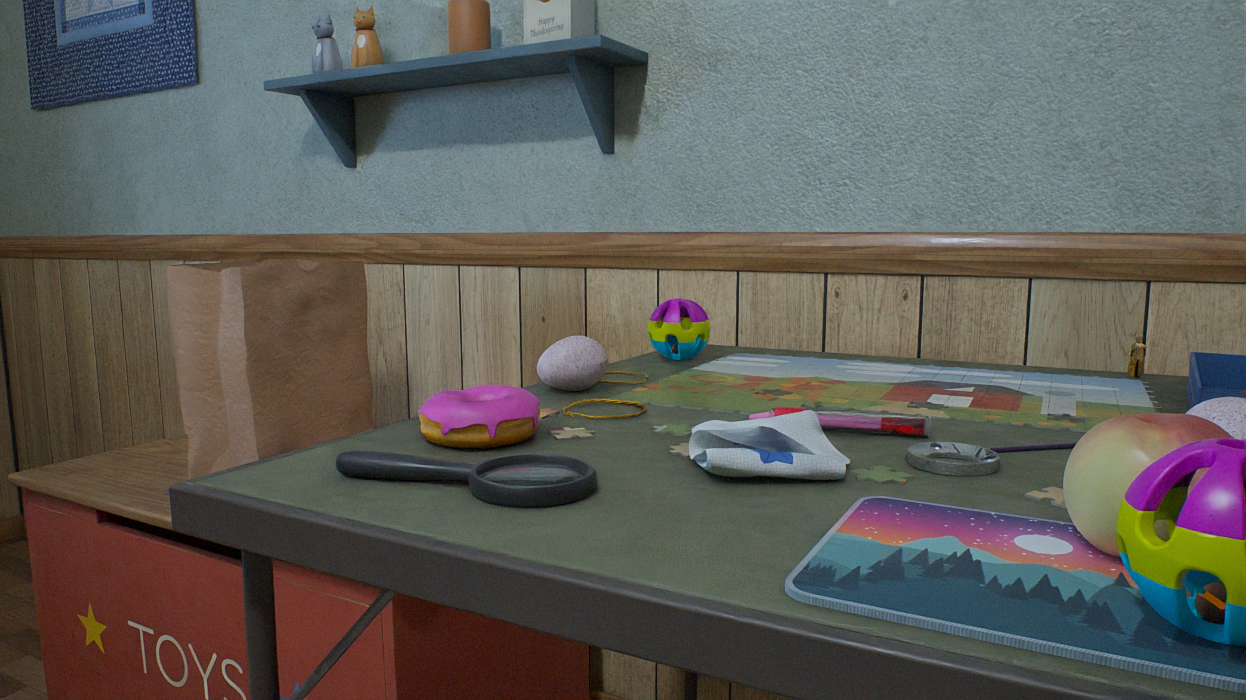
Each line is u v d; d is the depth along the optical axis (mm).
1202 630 340
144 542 1264
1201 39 985
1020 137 1093
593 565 439
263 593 602
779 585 413
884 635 363
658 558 448
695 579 421
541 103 1438
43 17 2108
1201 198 1006
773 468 573
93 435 2251
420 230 1603
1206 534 316
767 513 519
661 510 526
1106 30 1031
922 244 1160
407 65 1377
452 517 513
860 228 1208
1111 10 1025
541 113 1440
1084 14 1040
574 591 424
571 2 1355
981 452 631
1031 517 496
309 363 1307
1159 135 1018
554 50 1240
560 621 431
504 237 1501
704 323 1113
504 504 532
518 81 1454
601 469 617
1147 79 1017
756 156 1268
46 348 2313
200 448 1278
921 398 863
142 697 1326
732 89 1273
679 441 698
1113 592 391
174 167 1938
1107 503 412
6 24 2215
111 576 1323
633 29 1338
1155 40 1007
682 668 399
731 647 385
